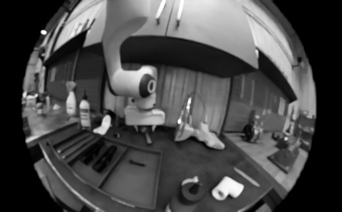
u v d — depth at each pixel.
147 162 0.228
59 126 0.194
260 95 0.512
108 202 0.070
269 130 0.570
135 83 0.235
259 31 0.419
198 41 0.229
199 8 0.197
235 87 0.510
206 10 0.197
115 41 0.154
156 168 0.210
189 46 0.268
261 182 0.095
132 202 0.091
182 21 0.215
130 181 0.144
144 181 0.156
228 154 0.296
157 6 0.199
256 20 0.359
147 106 0.356
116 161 0.179
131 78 0.237
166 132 0.484
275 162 0.132
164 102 0.585
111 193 0.093
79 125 0.266
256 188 0.086
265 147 0.295
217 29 0.215
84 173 0.102
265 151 0.255
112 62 0.209
